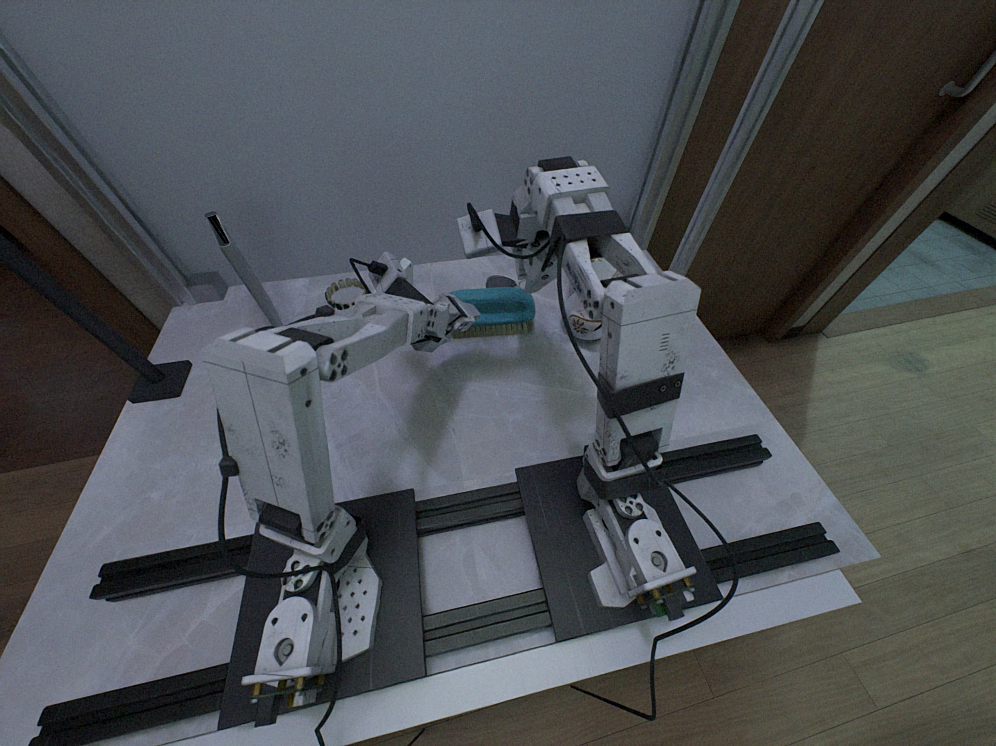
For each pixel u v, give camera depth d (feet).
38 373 4.709
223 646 1.115
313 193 1.837
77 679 1.066
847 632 3.101
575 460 1.365
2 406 4.403
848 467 4.005
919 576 3.362
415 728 2.724
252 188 1.765
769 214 3.542
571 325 1.792
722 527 1.336
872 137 3.140
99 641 1.120
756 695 2.851
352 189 1.860
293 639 0.836
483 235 1.115
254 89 1.488
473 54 1.541
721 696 2.846
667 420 0.891
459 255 2.287
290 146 1.664
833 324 5.341
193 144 1.587
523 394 1.688
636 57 1.666
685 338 0.774
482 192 2.006
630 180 2.127
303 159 1.714
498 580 1.228
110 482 1.422
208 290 1.995
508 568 1.250
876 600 3.244
